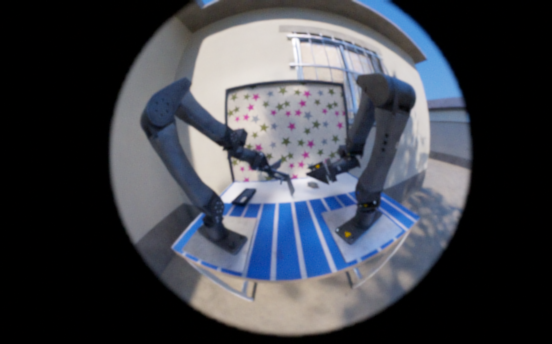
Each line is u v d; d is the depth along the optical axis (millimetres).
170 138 117
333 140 721
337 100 679
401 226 176
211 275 170
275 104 661
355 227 241
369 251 150
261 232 285
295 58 809
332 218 316
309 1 432
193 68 669
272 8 561
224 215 351
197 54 631
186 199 901
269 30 670
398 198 1110
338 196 464
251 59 735
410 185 1109
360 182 258
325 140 718
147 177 420
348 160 377
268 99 652
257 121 670
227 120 646
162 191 603
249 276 128
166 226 485
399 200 1123
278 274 143
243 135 414
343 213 329
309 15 625
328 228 283
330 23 662
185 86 122
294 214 376
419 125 958
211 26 529
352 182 579
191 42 546
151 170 491
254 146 693
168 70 485
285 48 734
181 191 881
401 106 117
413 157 1029
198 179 189
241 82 771
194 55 625
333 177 376
